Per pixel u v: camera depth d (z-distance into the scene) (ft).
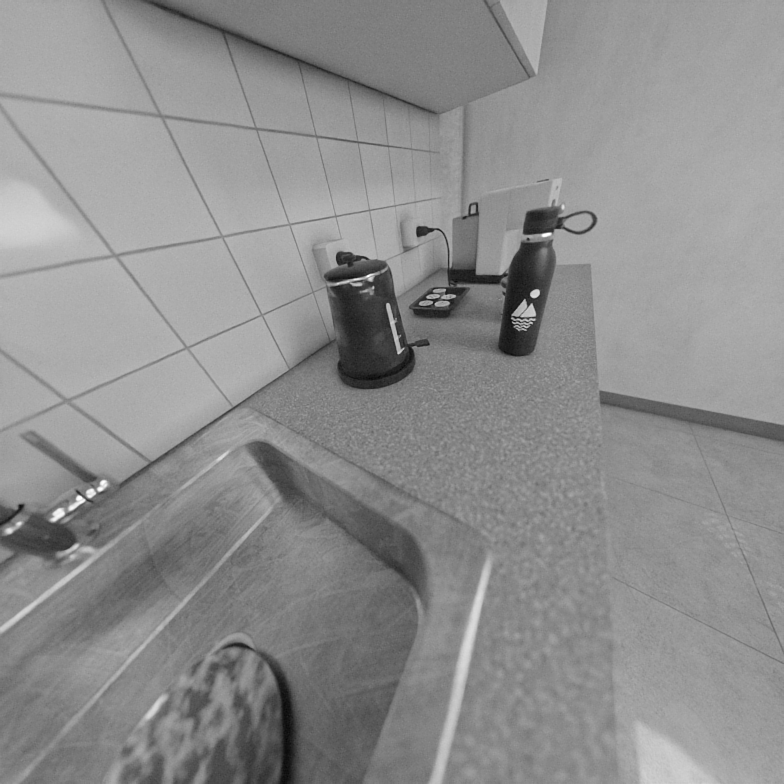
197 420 1.457
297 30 1.264
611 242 3.418
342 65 1.624
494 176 3.693
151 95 1.034
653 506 3.230
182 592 1.215
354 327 1.359
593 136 2.974
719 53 2.297
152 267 1.152
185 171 1.174
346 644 1.014
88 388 1.067
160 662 1.058
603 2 2.459
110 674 1.034
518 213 2.374
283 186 1.576
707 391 3.790
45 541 0.883
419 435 1.183
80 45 0.872
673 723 1.975
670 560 2.773
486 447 1.069
